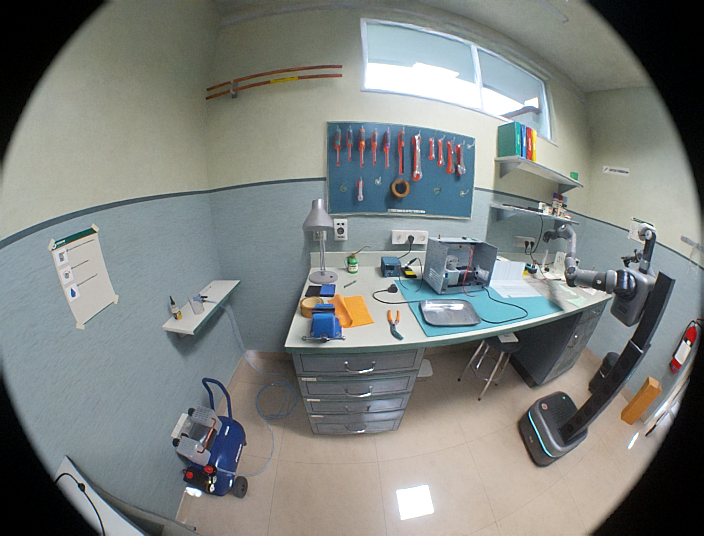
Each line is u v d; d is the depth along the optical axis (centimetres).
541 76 72.9
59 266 20.6
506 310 76.7
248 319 149.8
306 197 117.5
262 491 63.6
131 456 28.4
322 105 96.2
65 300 22.6
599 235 105.4
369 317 79.7
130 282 54.7
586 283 52.4
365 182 113.7
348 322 73.4
